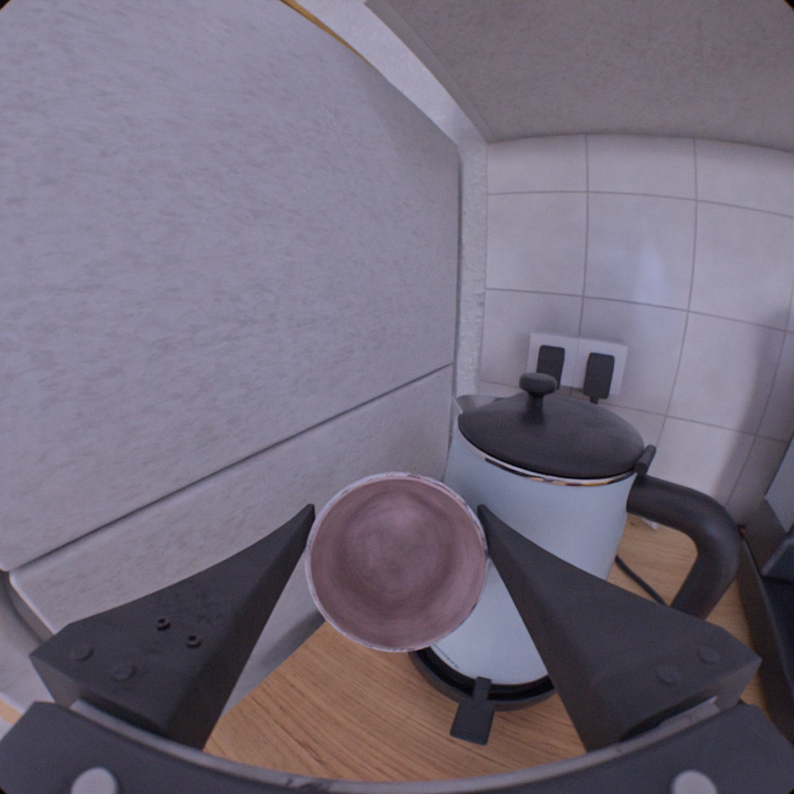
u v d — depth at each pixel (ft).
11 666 0.200
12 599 0.253
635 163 0.904
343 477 0.977
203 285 0.494
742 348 0.867
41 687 0.234
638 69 0.500
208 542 0.584
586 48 0.490
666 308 1.031
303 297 0.708
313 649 0.724
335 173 0.686
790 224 0.593
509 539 0.325
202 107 0.370
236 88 0.403
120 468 0.413
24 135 0.171
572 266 1.216
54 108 0.186
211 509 0.586
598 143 0.956
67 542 0.332
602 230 1.089
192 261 0.463
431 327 1.305
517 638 0.495
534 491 0.435
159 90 0.297
